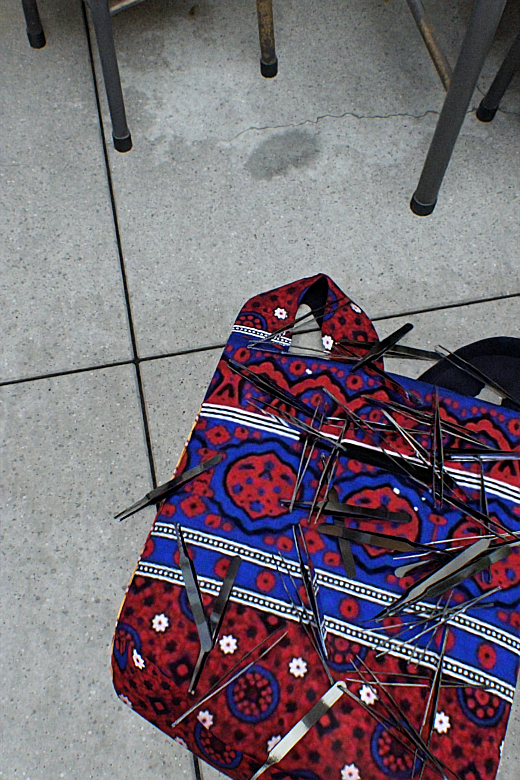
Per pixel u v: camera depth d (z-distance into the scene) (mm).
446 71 718
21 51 960
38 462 713
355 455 694
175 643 606
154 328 780
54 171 872
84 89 931
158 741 608
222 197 858
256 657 602
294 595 628
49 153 884
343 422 706
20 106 917
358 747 574
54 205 850
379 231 838
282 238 833
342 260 820
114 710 618
